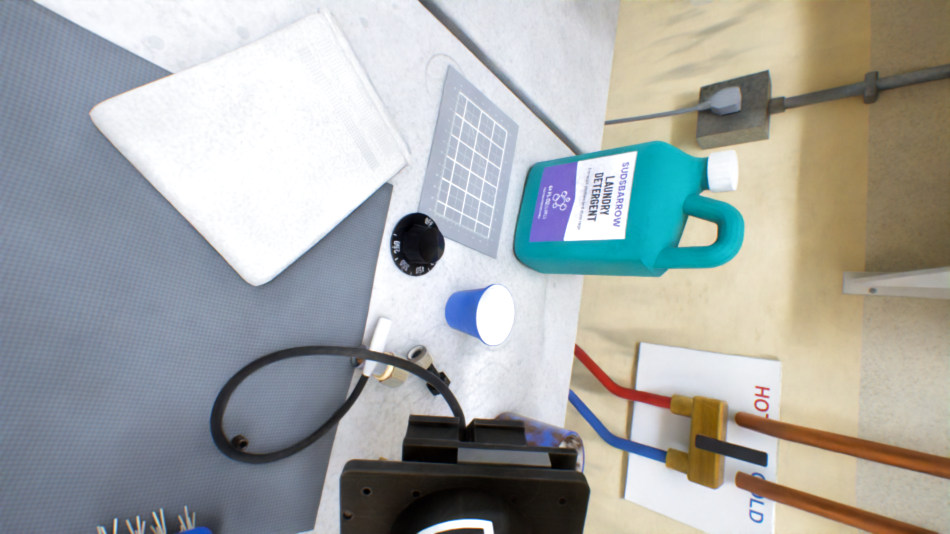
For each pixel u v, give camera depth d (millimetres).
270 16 298
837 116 615
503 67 508
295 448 308
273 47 272
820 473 530
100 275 231
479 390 481
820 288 577
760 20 725
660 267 431
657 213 414
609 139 868
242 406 287
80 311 225
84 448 227
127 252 239
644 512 650
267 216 271
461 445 178
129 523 238
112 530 236
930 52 563
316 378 328
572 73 638
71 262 222
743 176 679
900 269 529
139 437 245
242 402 287
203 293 269
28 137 209
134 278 242
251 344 291
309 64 290
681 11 832
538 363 576
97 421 231
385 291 378
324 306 332
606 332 766
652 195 418
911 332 509
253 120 263
